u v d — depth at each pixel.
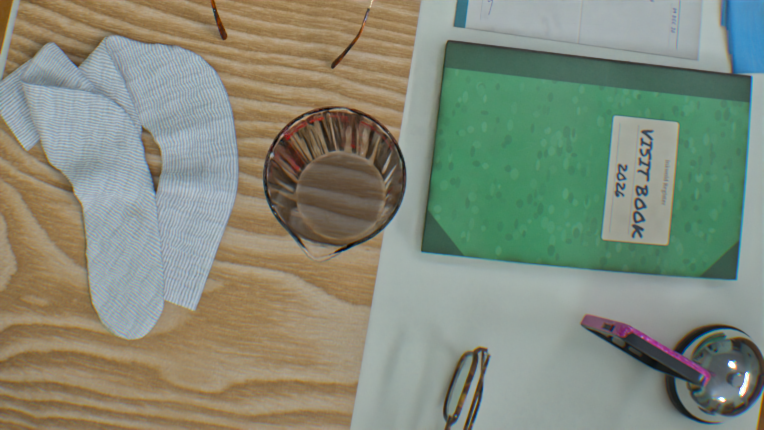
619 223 0.806
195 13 0.869
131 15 0.869
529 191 0.814
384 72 0.854
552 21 0.864
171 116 0.840
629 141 0.822
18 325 0.804
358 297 0.808
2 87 0.851
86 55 0.861
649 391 0.785
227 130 0.840
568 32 0.861
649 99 0.831
